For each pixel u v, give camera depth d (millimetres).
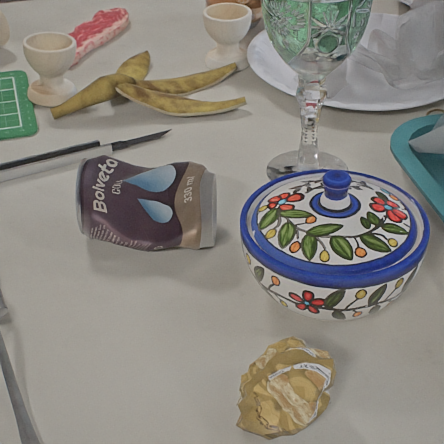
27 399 488
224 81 819
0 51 880
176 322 539
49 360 513
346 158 701
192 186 582
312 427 469
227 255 596
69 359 513
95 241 610
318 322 538
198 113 753
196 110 754
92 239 612
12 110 767
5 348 502
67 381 499
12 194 661
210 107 757
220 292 563
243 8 832
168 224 578
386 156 703
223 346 521
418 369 504
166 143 724
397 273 493
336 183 507
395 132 691
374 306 506
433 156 691
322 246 499
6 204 650
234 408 480
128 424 472
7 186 671
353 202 525
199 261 590
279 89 764
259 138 729
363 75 820
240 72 835
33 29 926
